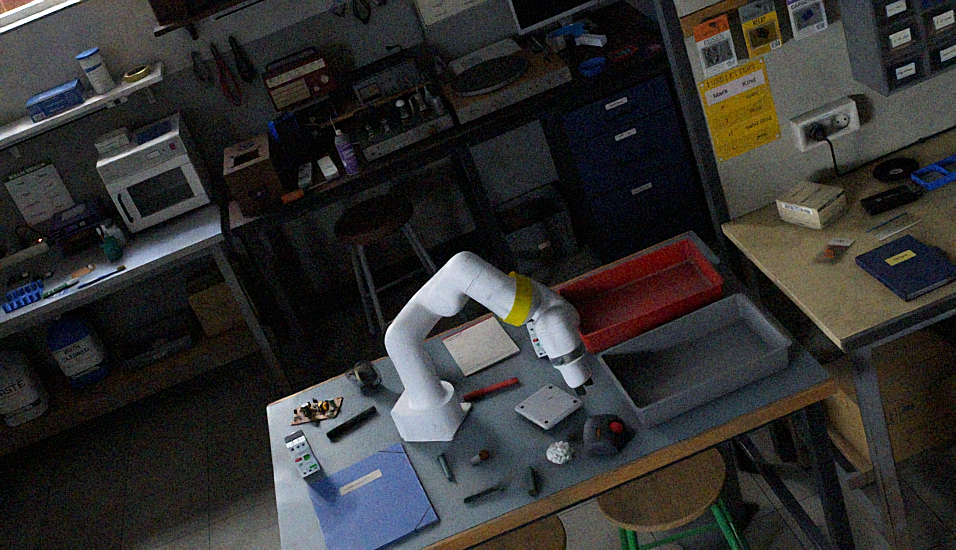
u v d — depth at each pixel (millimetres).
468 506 2490
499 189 5015
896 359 2991
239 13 4497
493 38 4731
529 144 4954
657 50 4176
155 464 4555
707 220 4704
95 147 4606
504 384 2806
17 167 4580
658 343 2707
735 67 2861
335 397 3032
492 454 2612
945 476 3156
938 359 2939
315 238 4946
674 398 2479
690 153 4407
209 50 4534
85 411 4666
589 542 3399
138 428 4834
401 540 2470
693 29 2753
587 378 2455
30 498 4655
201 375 5035
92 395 4630
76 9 4377
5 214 4649
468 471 2590
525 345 2937
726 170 2975
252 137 4711
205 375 5023
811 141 2936
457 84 4293
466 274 2424
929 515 3063
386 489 2620
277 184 4143
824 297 2618
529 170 5004
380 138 4187
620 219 4444
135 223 4401
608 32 4500
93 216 4463
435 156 4182
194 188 4388
